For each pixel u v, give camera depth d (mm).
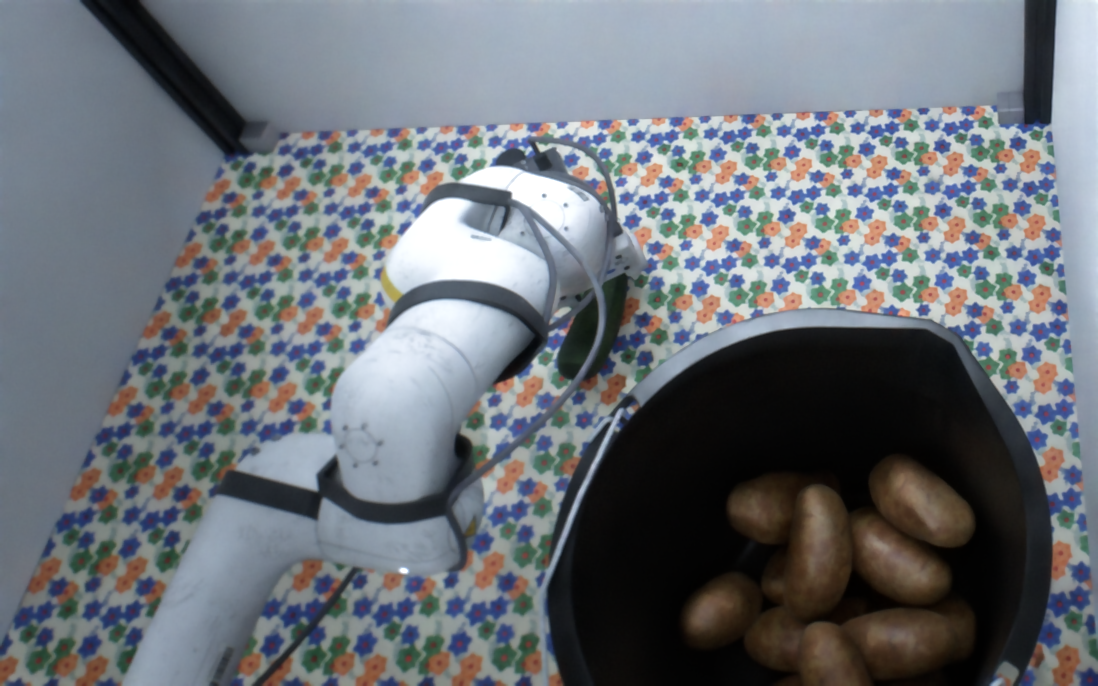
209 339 1156
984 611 915
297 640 764
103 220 1117
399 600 984
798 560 868
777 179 1239
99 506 1051
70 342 1069
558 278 911
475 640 960
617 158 1269
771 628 889
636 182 1247
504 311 791
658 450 834
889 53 1212
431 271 804
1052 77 1199
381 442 691
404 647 960
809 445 947
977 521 890
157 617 696
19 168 1019
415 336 733
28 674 961
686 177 1248
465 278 794
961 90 1263
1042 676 919
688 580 909
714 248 1189
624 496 808
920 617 839
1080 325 973
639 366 1110
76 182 1085
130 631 980
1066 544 983
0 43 1003
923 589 865
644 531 838
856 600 913
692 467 877
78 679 957
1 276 995
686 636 845
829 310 840
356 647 962
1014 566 768
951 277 1152
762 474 927
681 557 895
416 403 700
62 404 1057
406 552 722
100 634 979
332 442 765
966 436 834
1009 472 773
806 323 834
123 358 1136
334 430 703
